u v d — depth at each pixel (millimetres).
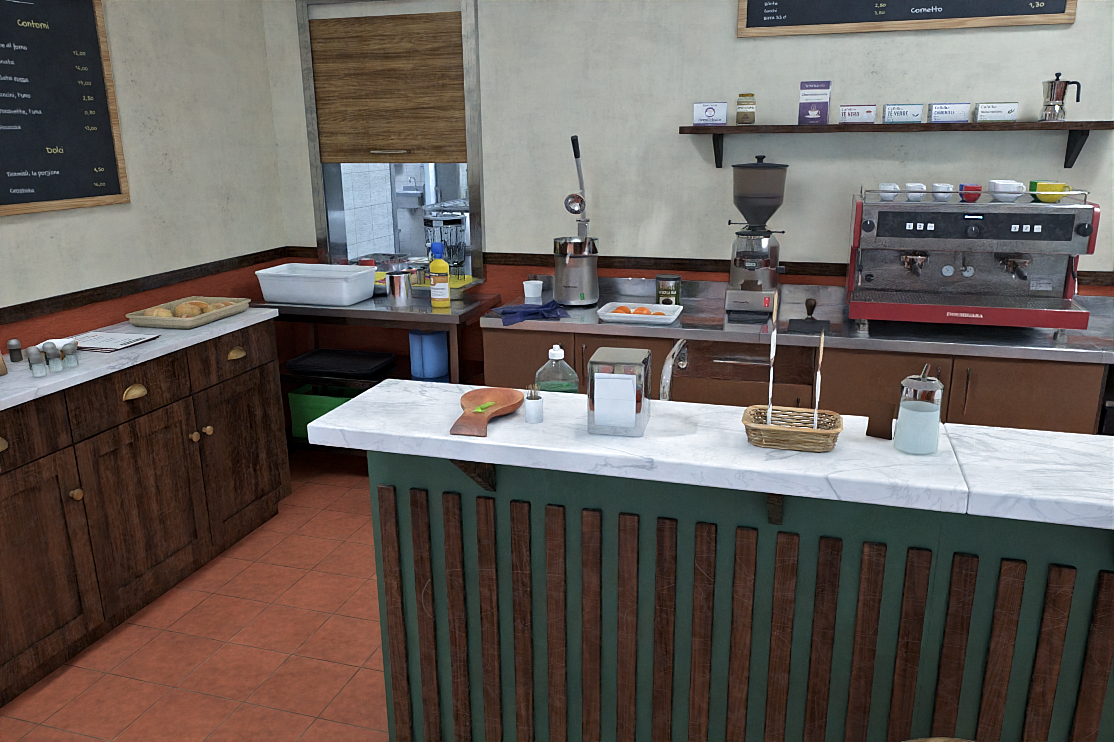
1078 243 2831
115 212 3271
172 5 3476
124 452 2835
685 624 1695
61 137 3002
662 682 1730
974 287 3144
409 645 1916
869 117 3231
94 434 2700
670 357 1752
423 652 1892
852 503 1530
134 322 3217
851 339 3027
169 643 2828
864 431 1510
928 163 3363
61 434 2580
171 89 3504
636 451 1429
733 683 1683
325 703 2521
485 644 1836
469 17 3699
